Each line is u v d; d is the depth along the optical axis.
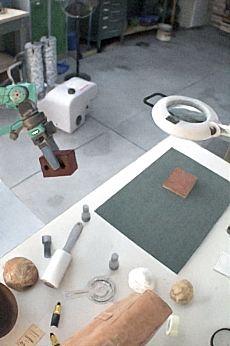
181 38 4.915
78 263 0.776
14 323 0.581
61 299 0.693
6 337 0.589
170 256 0.816
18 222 0.960
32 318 0.642
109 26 3.859
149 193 0.990
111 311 0.485
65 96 2.264
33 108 0.597
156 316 0.435
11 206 1.006
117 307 0.489
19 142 2.334
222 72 3.904
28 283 0.684
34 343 0.591
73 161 0.657
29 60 2.214
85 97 2.402
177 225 0.900
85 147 2.362
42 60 2.399
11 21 2.519
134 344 0.401
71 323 0.648
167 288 0.744
